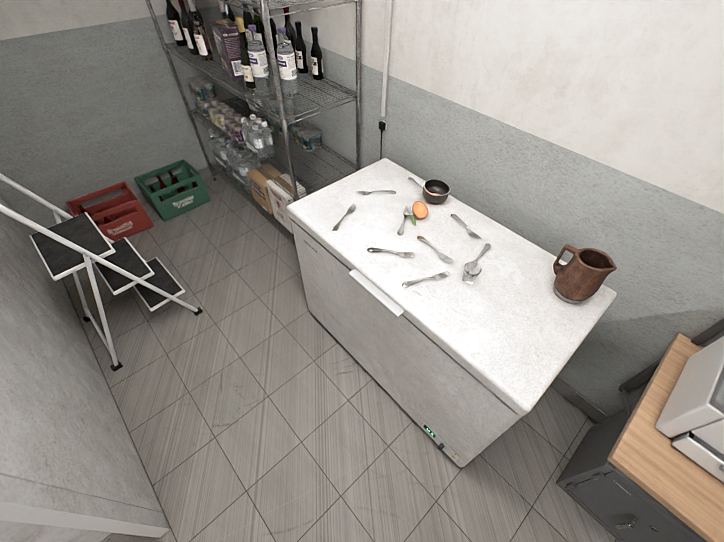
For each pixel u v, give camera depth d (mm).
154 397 1780
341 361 1933
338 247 1325
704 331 1149
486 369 1004
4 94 1941
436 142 1598
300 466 1585
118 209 2392
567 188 1256
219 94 2730
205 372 1875
